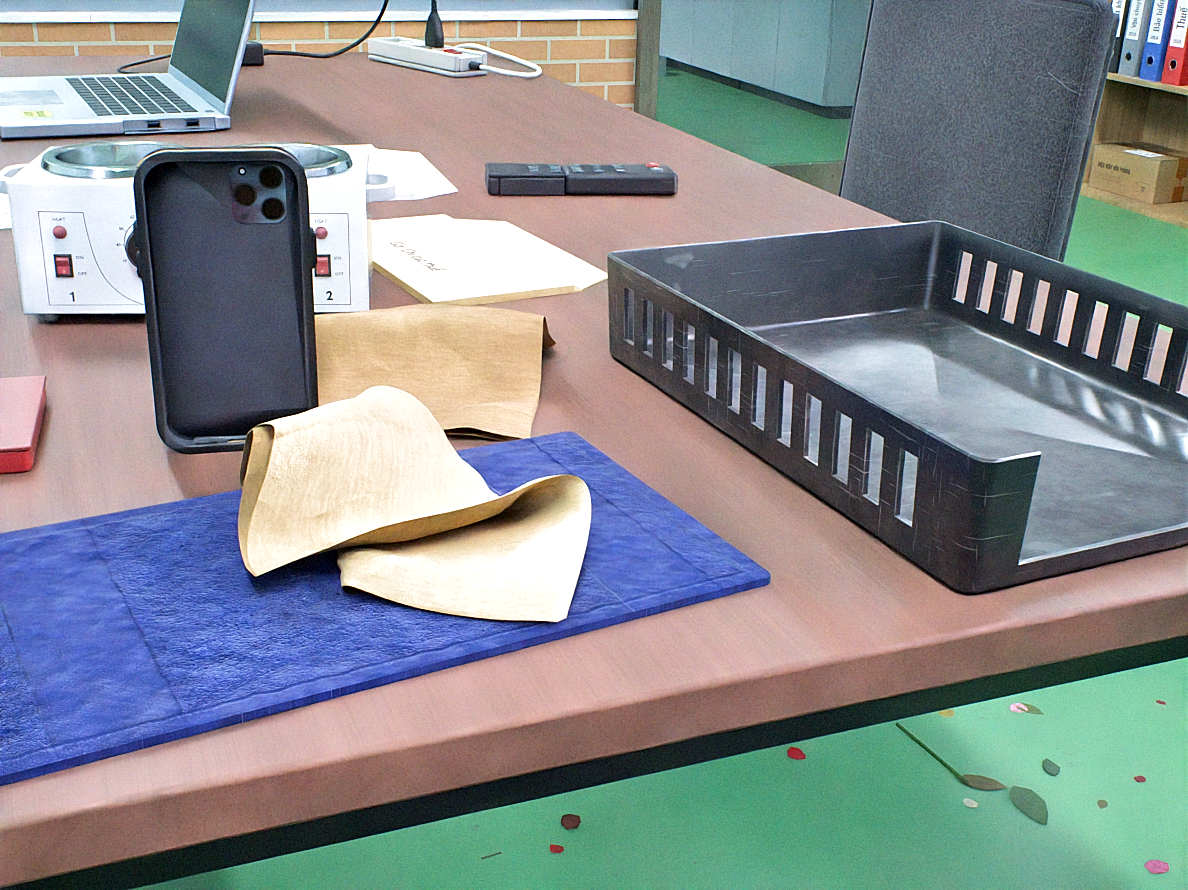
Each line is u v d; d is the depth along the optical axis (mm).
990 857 1589
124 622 540
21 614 543
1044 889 1543
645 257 852
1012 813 1665
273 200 675
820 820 1640
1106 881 1559
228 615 547
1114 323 815
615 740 513
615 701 508
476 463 692
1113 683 1942
